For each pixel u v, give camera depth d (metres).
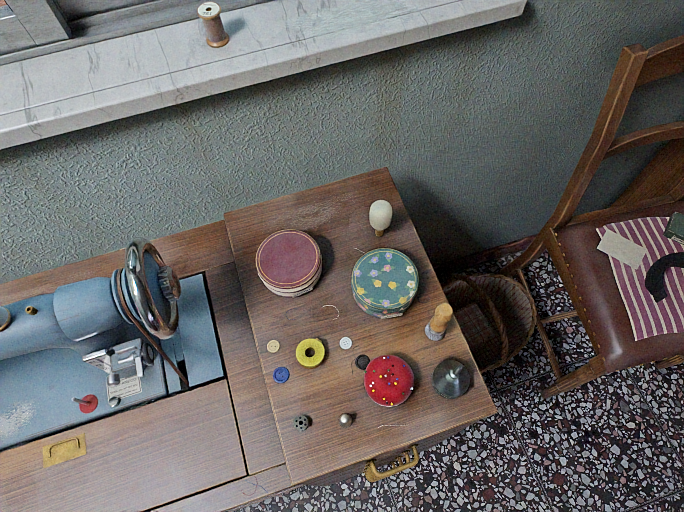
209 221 0.944
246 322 0.765
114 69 0.629
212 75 0.620
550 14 0.752
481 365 1.472
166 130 0.709
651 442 1.370
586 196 1.452
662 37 0.893
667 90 1.064
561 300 1.565
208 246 0.828
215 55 0.635
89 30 0.668
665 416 1.400
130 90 0.612
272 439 0.687
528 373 1.465
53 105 0.604
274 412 0.684
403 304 0.703
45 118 0.595
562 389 1.288
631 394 1.430
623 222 1.147
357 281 0.720
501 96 0.893
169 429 0.697
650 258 1.102
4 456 0.687
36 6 0.598
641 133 1.009
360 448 0.660
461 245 1.475
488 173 1.133
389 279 0.720
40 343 0.573
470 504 1.314
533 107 0.957
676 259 1.050
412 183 1.063
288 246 0.750
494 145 1.034
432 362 0.709
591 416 1.405
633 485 1.323
